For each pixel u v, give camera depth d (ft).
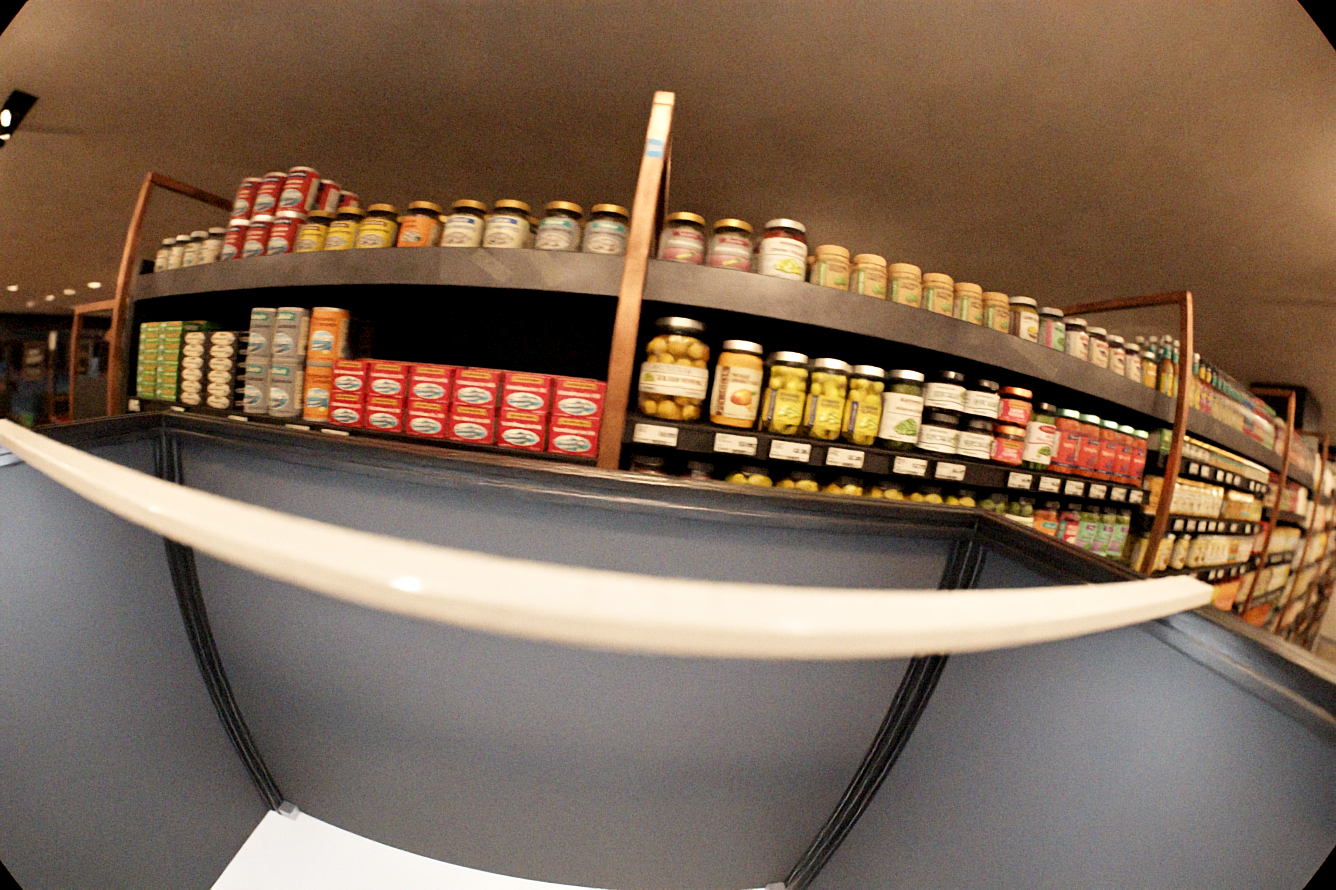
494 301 2.989
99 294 9.138
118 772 0.762
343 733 1.923
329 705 1.889
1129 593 0.649
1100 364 2.283
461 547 1.764
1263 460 2.380
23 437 0.479
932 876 1.212
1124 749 0.719
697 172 4.504
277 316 2.245
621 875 2.174
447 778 1.978
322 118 2.970
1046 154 2.411
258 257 2.017
